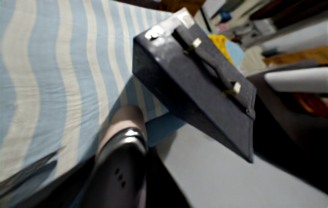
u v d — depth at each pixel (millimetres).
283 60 2356
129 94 171
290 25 1577
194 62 83
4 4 154
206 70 87
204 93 77
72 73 149
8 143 118
